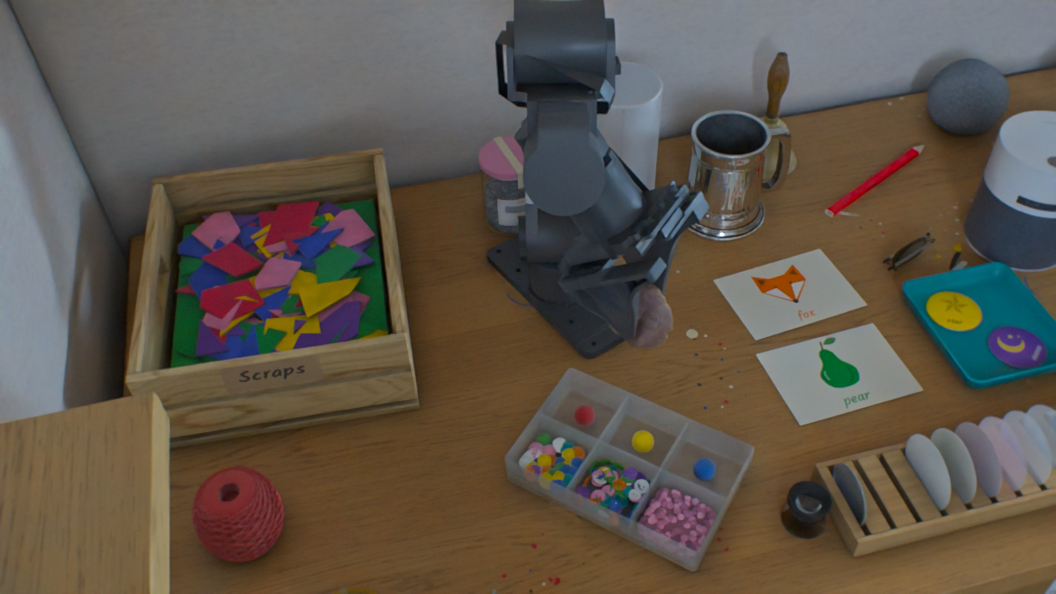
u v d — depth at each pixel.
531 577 0.876
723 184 1.120
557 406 1.007
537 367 1.043
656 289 0.852
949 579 0.864
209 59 1.085
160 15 1.036
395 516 0.923
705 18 1.211
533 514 0.920
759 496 0.927
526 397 1.016
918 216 1.191
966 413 0.987
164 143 1.144
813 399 1.002
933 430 0.974
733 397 1.009
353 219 1.120
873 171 1.253
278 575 0.884
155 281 1.013
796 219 1.194
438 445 0.977
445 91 1.191
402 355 0.946
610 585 0.868
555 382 1.029
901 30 1.303
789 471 0.945
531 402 1.011
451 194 1.244
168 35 1.054
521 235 1.004
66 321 0.964
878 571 0.871
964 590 0.861
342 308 1.021
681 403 1.005
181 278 1.076
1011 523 0.900
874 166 1.259
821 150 1.285
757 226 1.177
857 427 0.979
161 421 0.419
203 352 0.985
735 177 1.112
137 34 1.044
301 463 0.967
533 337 1.073
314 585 0.876
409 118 1.205
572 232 0.990
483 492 0.938
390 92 1.173
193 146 1.157
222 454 0.977
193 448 0.983
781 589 0.861
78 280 1.031
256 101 1.136
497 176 1.119
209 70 1.094
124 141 1.130
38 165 0.976
